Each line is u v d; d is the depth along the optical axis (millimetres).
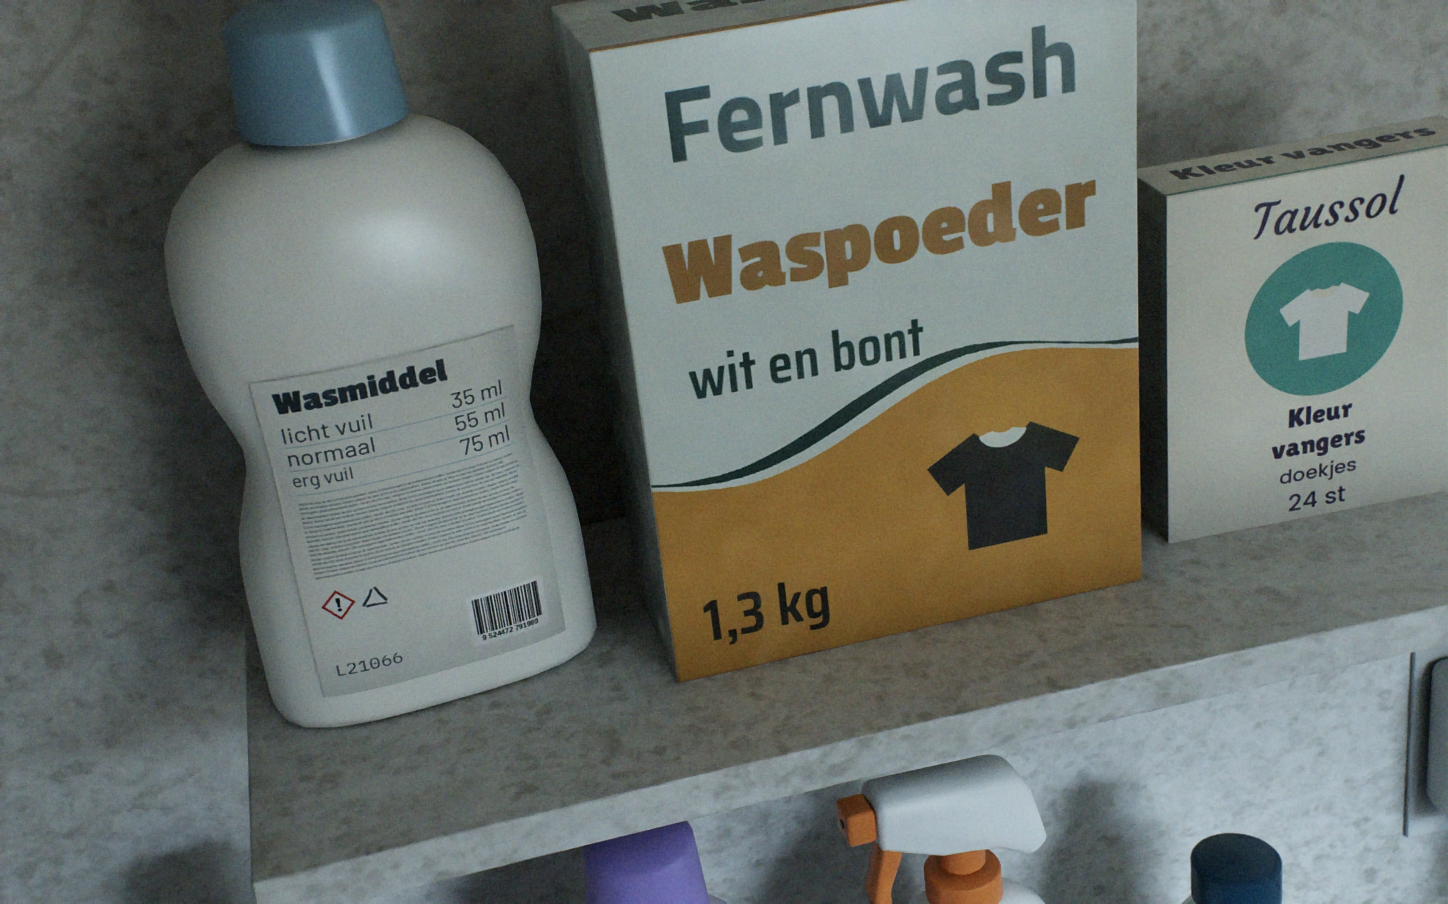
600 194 657
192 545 810
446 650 712
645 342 661
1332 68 853
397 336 659
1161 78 834
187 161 745
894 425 699
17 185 734
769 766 672
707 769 669
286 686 710
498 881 917
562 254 798
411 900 909
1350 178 729
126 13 719
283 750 710
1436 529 769
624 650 748
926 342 689
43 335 759
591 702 716
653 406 672
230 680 839
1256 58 842
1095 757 978
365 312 652
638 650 747
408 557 692
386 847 648
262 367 650
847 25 634
